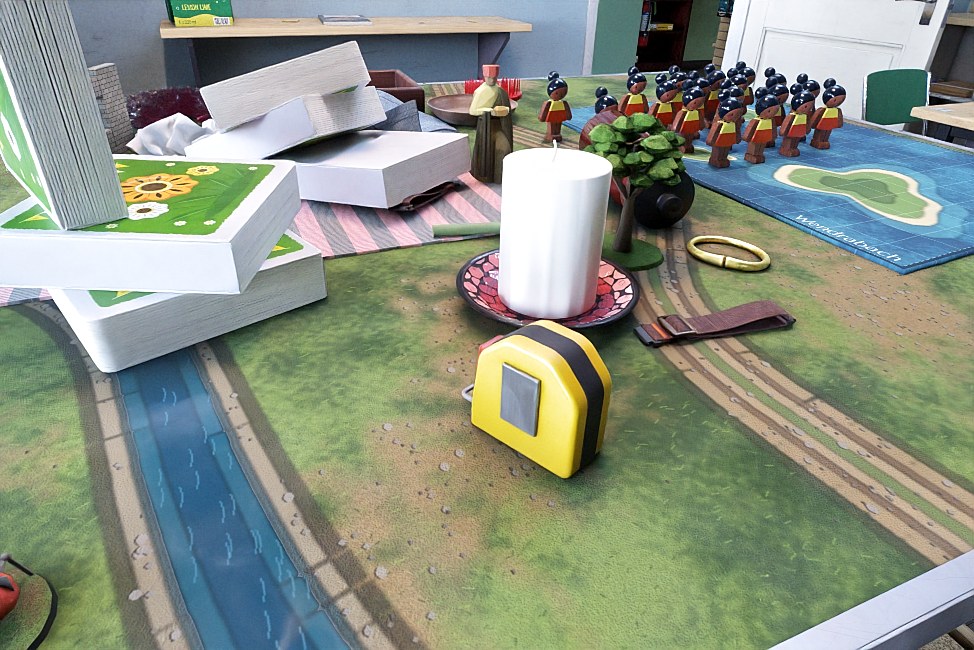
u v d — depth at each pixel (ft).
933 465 1.123
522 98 3.866
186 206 1.408
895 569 0.928
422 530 0.966
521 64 9.363
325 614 0.840
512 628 0.830
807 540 0.970
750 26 10.526
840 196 2.382
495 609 0.854
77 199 1.261
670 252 1.905
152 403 1.214
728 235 2.035
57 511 0.979
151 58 7.484
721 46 19.884
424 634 0.820
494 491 1.040
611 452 1.130
